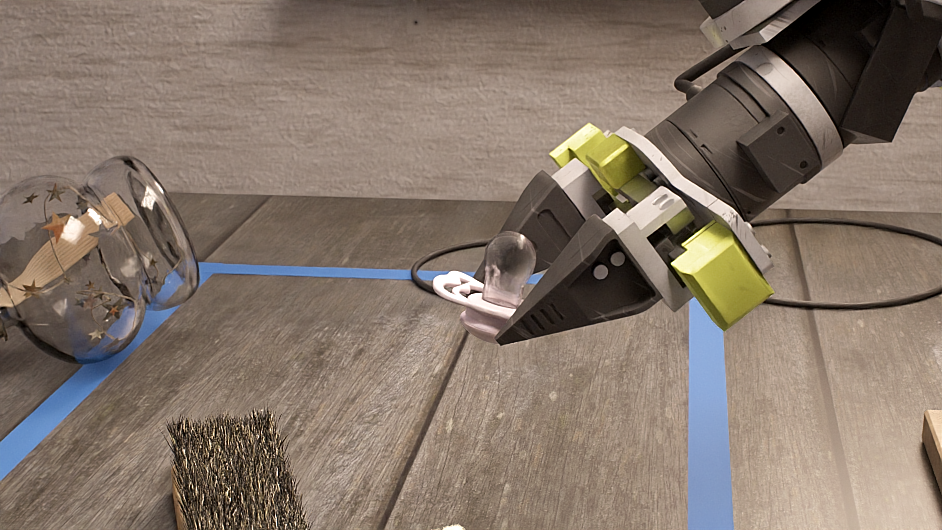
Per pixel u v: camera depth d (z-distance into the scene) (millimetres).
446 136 1796
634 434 740
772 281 969
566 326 557
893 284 959
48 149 1875
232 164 1846
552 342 866
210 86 1819
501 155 1794
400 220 1120
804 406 771
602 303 553
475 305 584
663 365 829
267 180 1846
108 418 768
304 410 775
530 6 1734
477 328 586
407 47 1769
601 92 1753
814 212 1126
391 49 1773
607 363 833
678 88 666
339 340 874
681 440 733
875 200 1746
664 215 544
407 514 661
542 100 1766
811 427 746
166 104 1834
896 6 551
